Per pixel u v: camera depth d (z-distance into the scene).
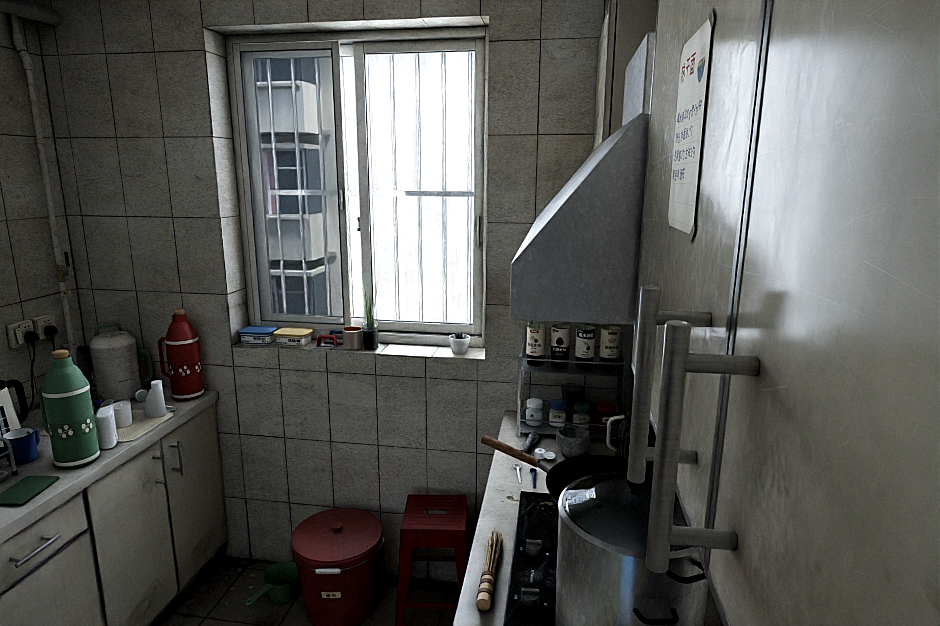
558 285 0.753
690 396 0.417
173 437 2.191
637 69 0.989
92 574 1.826
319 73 2.216
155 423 2.111
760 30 0.295
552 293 0.757
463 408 2.277
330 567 2.096
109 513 1.887
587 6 1.889
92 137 2.275
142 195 2.294
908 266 0.164
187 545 2.303
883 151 0.179
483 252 2.268
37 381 2.269
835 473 0.201
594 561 0.936
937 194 0.152
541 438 2.008
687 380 0.428
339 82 2.206
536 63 1.953
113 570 1.914
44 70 2.244
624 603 0.922
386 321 2.434
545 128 1.994
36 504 1.601
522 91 1.980
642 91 0.913
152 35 2.145
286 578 2.449
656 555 0.308
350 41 2.200
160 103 2.197
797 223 0.241
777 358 0.257
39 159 2.239
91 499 1.810
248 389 2.414
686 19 0.485
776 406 0.256
